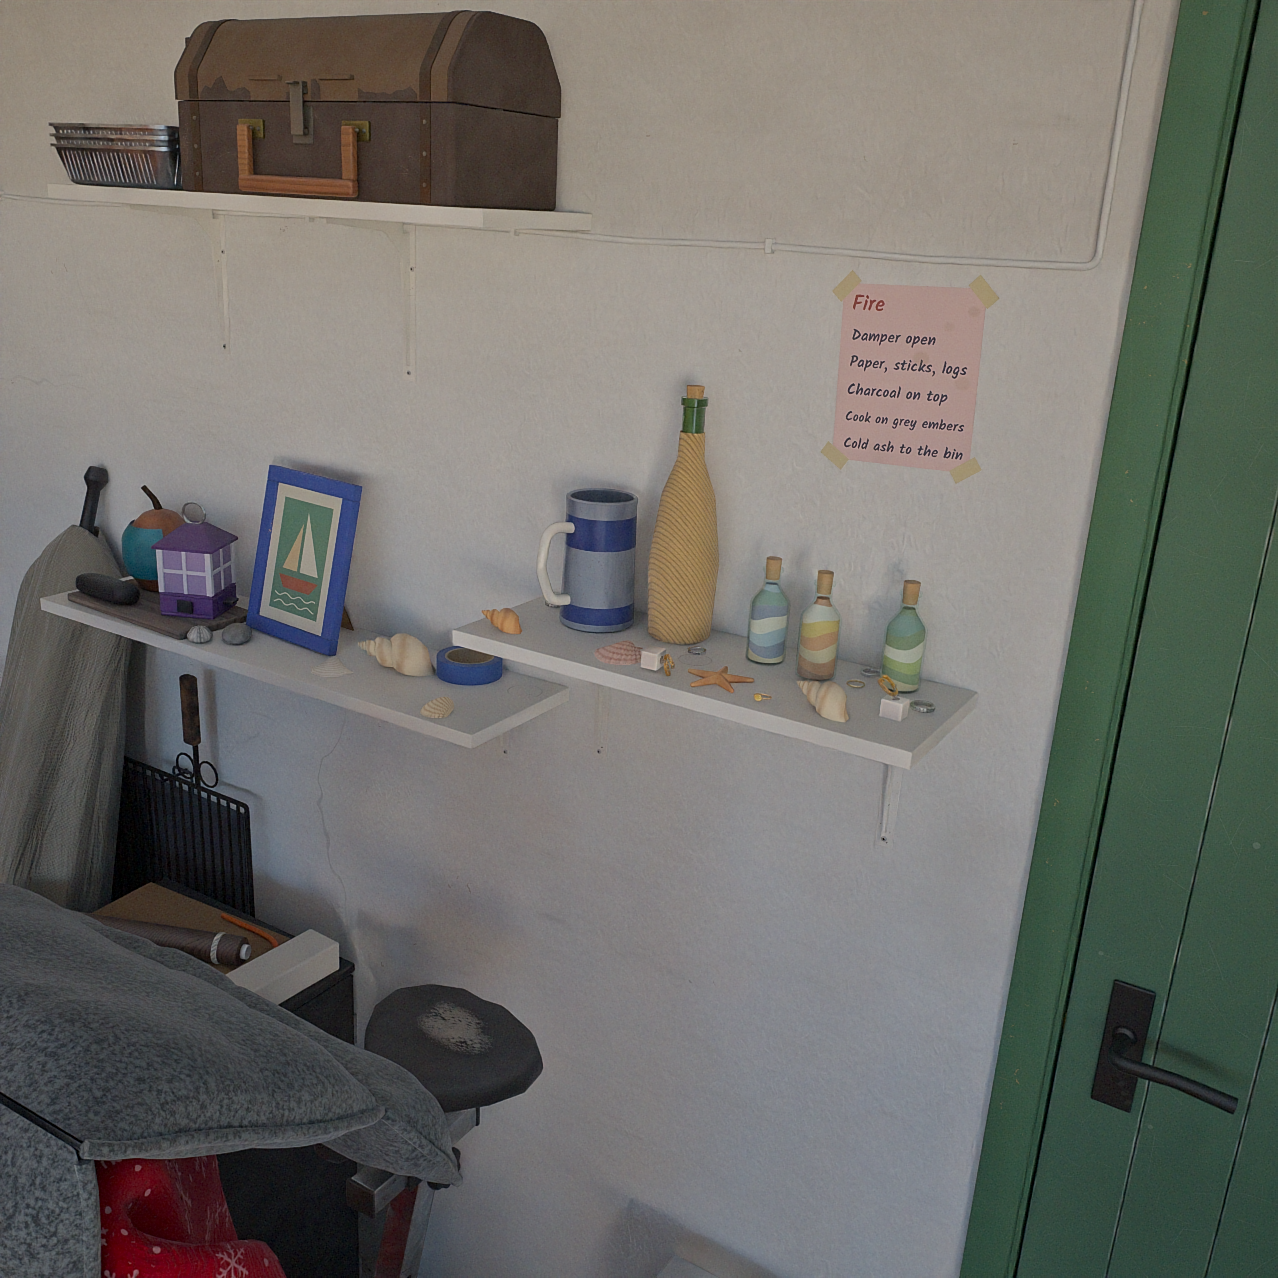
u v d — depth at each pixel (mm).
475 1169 1961
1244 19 1061
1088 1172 1405
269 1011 1087
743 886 1556
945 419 1278
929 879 1418
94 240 1897
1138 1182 1376
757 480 1409
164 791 2080
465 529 1651
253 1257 861
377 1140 1004
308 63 1349
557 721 1649
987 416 1256
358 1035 2033
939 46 1194
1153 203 1119
